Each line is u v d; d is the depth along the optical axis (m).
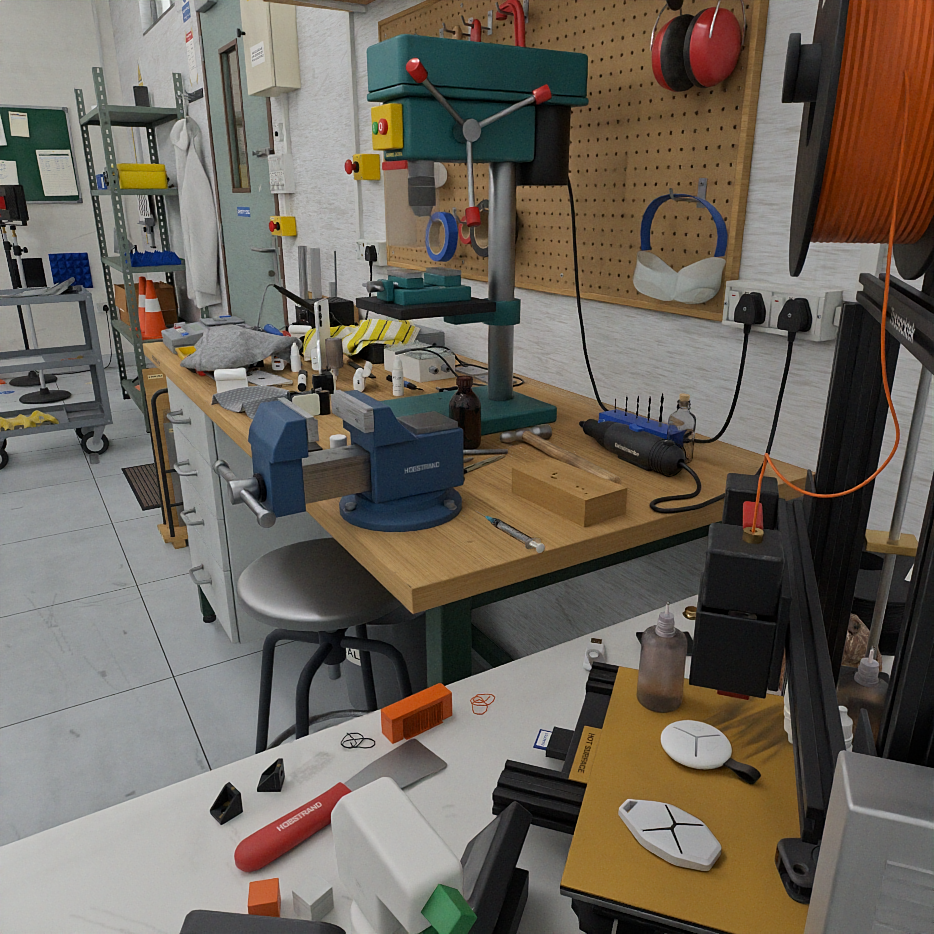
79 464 3.705
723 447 1.199
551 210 1.499
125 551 2.795
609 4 1.274
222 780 0.659
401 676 1.374
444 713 0.732
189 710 1.930
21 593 2.502
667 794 0.521
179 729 1.861
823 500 0.599
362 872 0.299
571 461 1.087
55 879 0.564
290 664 2.117
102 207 5.492
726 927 0.426
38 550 2.806
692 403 1.291
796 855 0.454
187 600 2.455
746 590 0.458
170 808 0.629
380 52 1.100
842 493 0.410
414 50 1.059
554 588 1.751
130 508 3.180
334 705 1.946
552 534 0.895
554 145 1.235
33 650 2.188
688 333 1.271
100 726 1.873
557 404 1.449
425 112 1.109
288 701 1.962
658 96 1.219
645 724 0.589
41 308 5.474
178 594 2.492
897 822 0.261
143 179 3.868
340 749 0.695
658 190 1.253
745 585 0.457
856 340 0.559
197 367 1.594
